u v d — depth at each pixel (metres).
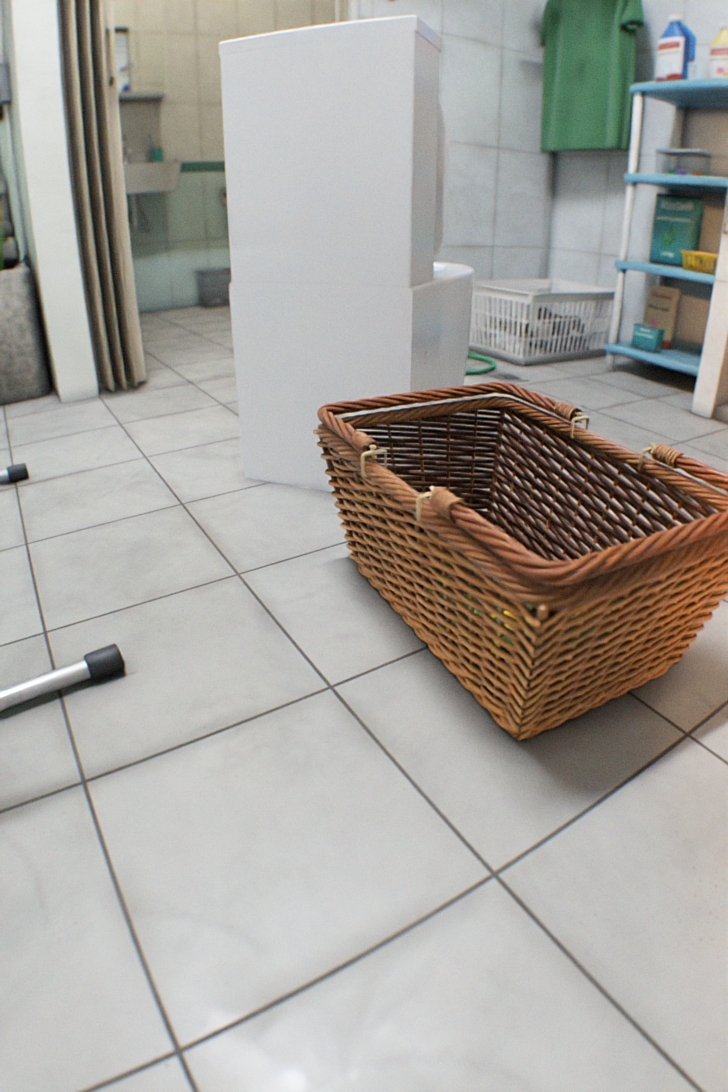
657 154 2.019
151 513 1.148
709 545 0.578
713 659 0.773
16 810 0.561
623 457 0.795
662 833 0.546
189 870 0.518
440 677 0.755
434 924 0.478
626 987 0.419
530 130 2.285
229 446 1.459
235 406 1.746
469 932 0.470
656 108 1.951
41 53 1.360
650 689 0.727
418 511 0.633
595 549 0.853
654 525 0.763
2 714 0.678
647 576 0.540
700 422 1.680
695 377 2.175
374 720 0.692
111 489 1.246
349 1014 0.411
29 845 0.527
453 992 0.425
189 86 3.055
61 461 1.392
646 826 0.555
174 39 2.888
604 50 1.881
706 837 0.538
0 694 0.667
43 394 1.900
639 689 0.728
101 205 1.614
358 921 0.481
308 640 0.819
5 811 0.558
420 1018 0.408
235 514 1.143
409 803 0.591
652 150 2.030
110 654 0.734
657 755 0.634
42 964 0.427
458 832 0.560
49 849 0.525
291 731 0.675
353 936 0.468
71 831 0.546
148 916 0.476
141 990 0.418
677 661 0.740
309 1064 0.376
